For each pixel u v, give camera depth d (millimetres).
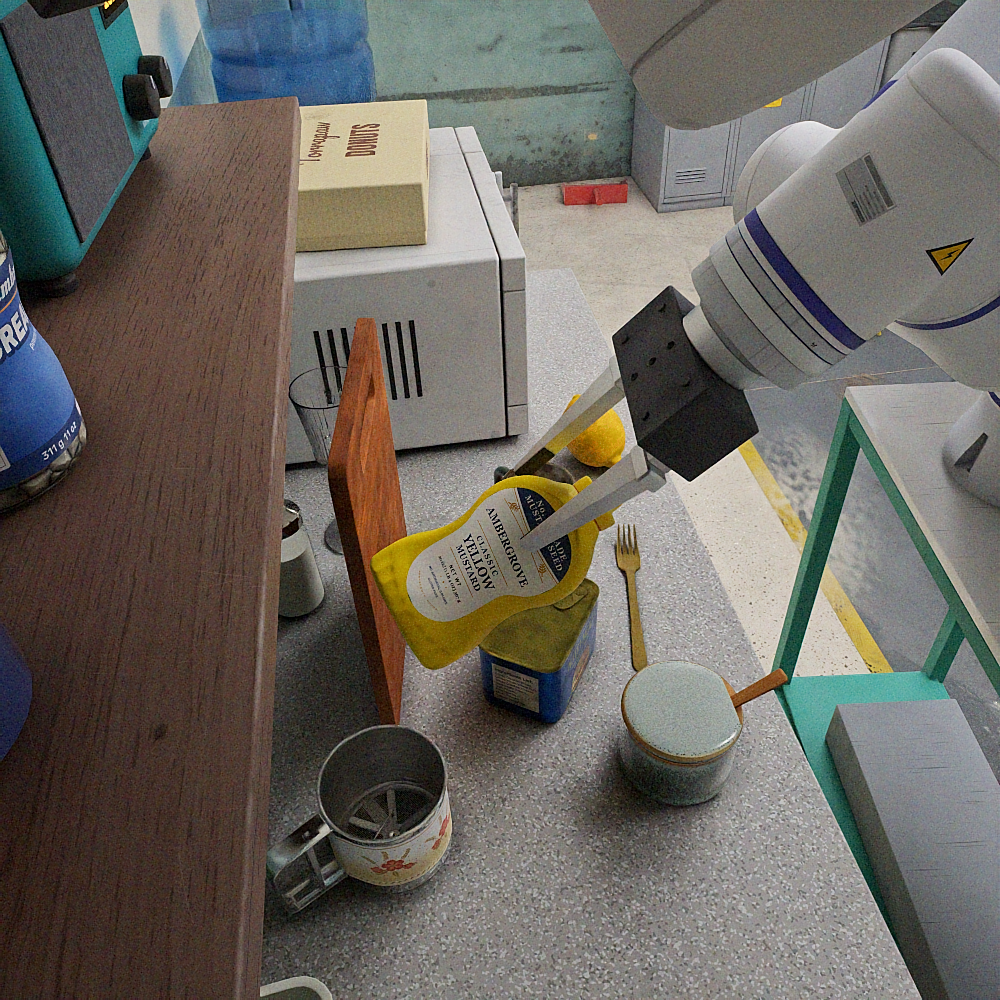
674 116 204
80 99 489
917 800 1396
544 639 810
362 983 672
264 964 685
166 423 394
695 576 978
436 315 1031
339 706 866
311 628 944
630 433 1181
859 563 2229
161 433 388
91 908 229
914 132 425
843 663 1997
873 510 2375
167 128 704
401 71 3766
